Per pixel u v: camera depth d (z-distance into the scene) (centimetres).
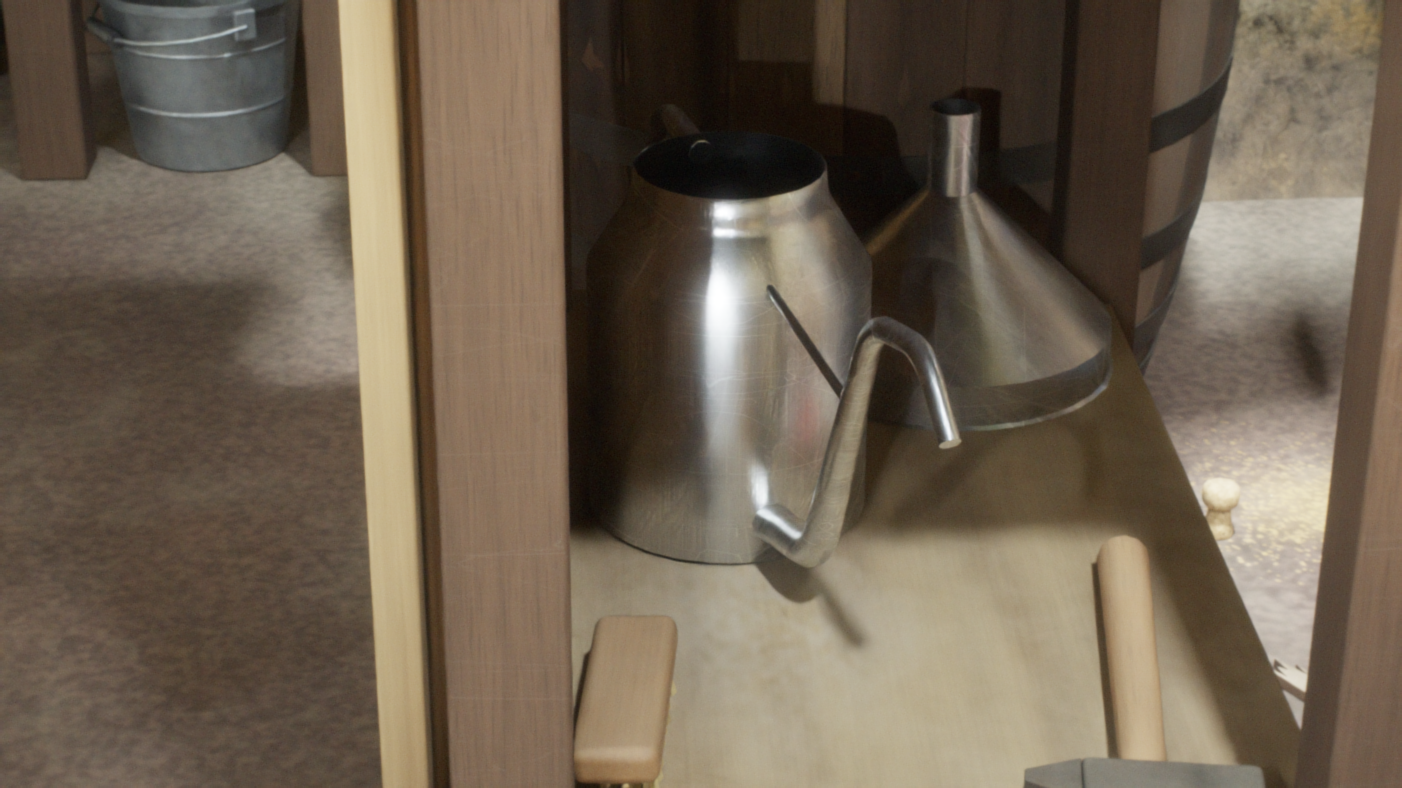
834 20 207.4
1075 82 200.6
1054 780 143.1
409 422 123.2
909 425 189.2
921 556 172.7
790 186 175.9
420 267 132.3
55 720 196.9
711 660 161.3
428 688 133.2
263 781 189.9
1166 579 170.1
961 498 179.7
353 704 199.0
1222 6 225.0
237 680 201.9
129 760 192.3
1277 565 217.9
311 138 292.4
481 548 126.6
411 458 124.0
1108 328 195.8
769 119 212.1
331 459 234.4
